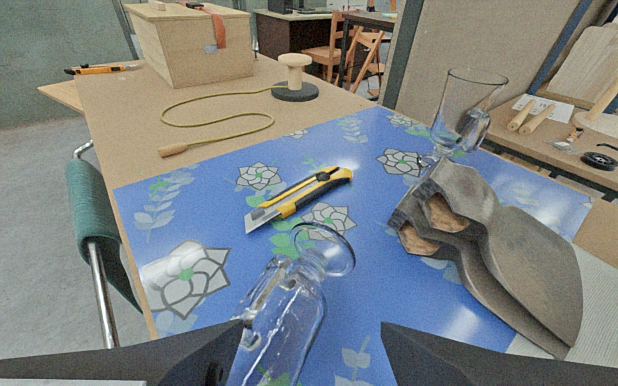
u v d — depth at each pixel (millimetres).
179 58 642
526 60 1123
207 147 459
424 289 262
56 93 1273
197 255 282
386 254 293
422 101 744
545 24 1030
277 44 2602
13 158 1748
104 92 635
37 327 950
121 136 476
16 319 968
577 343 231
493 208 274
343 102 652
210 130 508
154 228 308
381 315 240
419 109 759
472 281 252
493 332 233
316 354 213
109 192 358
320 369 205
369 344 220
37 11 1819
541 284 248
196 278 261
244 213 334
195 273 265
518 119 983
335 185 375
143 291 251
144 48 773
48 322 965
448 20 611
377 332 228
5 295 1036
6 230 1283
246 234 307
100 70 740
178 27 607
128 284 586
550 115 1119
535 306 231
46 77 2020
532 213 357
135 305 526
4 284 1070
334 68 3359
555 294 247
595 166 802
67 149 1860
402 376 76
